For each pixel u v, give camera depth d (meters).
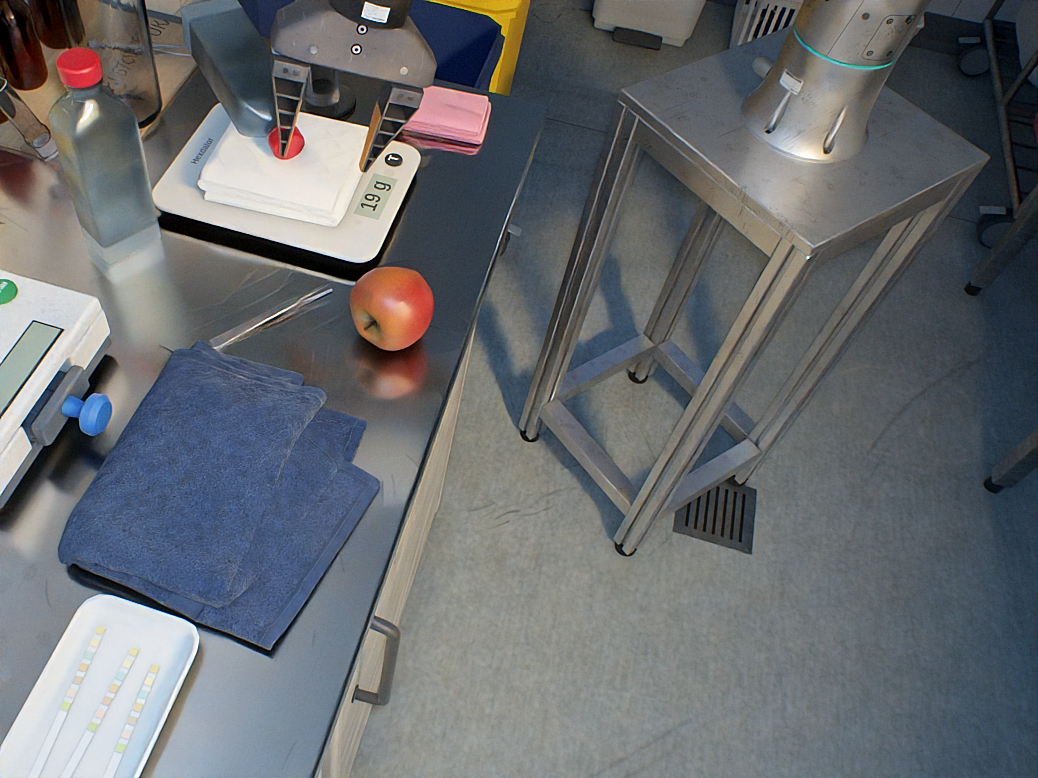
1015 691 1.552
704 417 1.288
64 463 0.670
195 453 0.649
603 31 2.696
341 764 1.107
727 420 1.697
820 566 1.672
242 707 0.573
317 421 0.702
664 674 1.530
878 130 1.143
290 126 0.683
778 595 1.631
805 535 1.709
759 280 1.094
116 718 0.561
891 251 1.262
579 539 1.673
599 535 1.681
